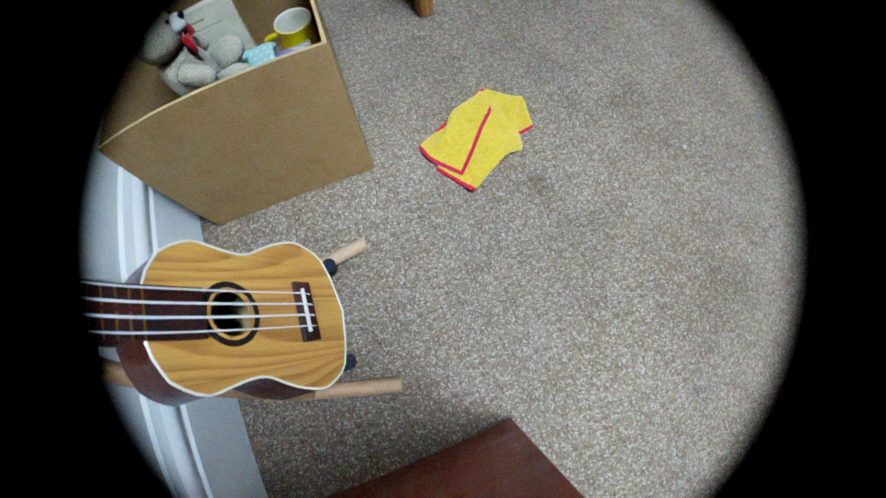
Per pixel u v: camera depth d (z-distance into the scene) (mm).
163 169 384
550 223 555
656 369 484
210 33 504
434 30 687
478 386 481
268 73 333
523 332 503
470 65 656
